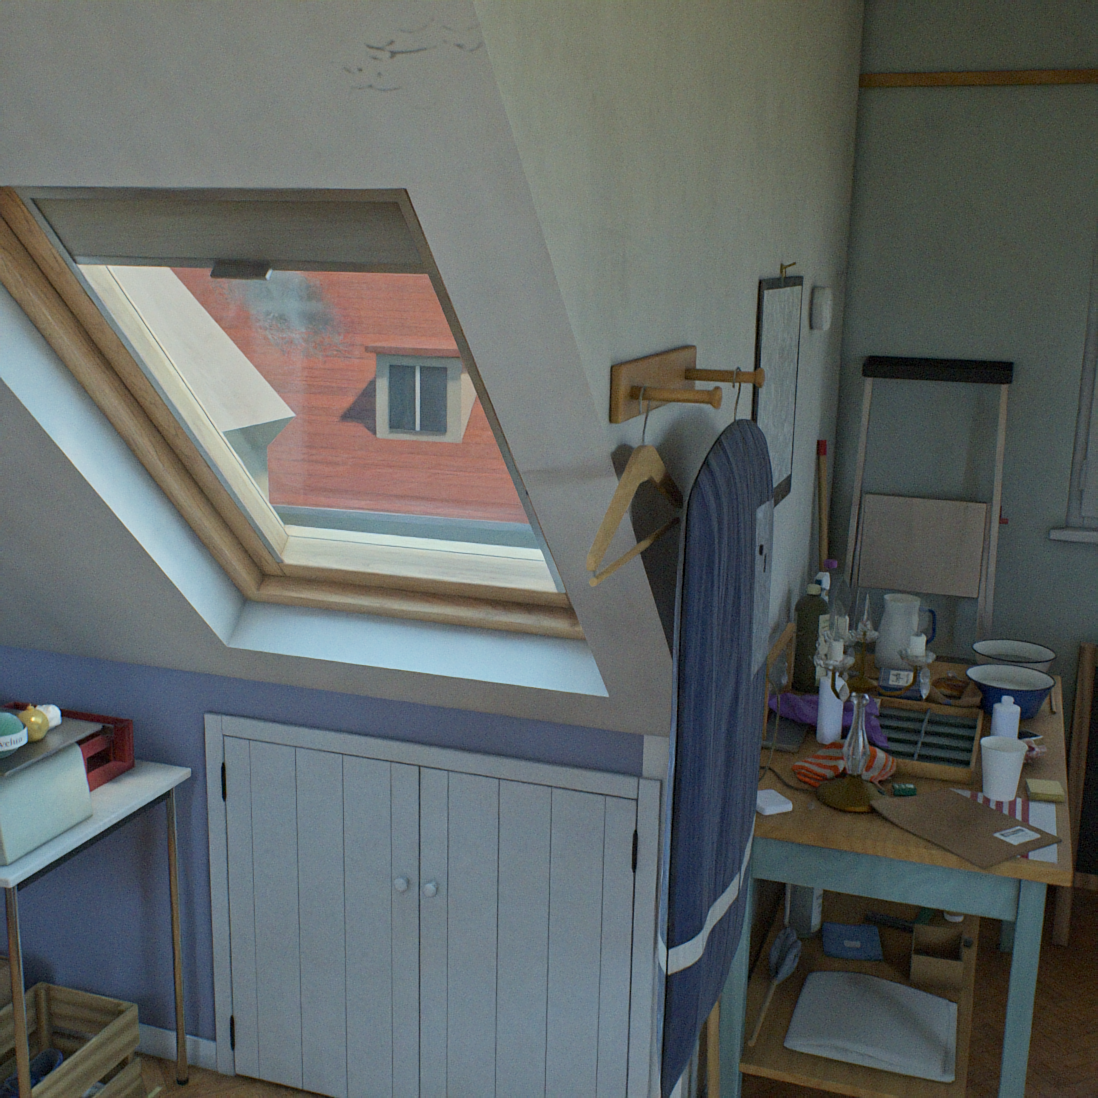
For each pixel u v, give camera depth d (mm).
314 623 2629
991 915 2470
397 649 2552
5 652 2962
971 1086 2994
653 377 1876
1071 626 3843
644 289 1851
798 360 3116
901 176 3754
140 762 2843
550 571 2368
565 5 1451
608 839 2553
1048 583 3840
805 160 3009
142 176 1535
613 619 2147
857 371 3899
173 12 1320
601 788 2534
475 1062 2755
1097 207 3607
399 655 2543
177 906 2853
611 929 2589
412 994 2772
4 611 2787
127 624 2678
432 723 2641
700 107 2056
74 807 2524
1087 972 3480
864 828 2519
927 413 3858
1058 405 3737
